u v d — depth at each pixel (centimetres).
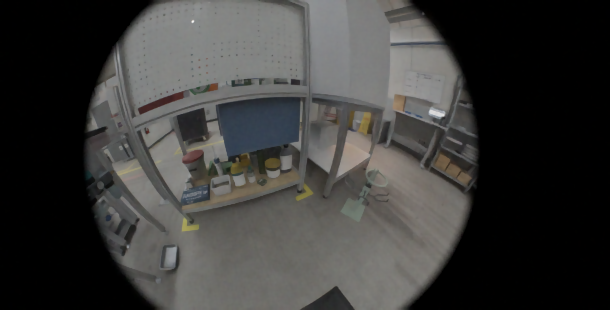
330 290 29.6
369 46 40.1
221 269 40.3
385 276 25.3
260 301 26.8
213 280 32.7
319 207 86.5
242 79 50.9
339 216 75.8
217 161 80.2
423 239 30.3
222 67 39.6
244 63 43.1
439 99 68.5
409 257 26.8
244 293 29.9
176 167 133.5
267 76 51.2
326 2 28.4
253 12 28.6
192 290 22.9
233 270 41.4
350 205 82.7
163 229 46.2
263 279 38.8
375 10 25.5
